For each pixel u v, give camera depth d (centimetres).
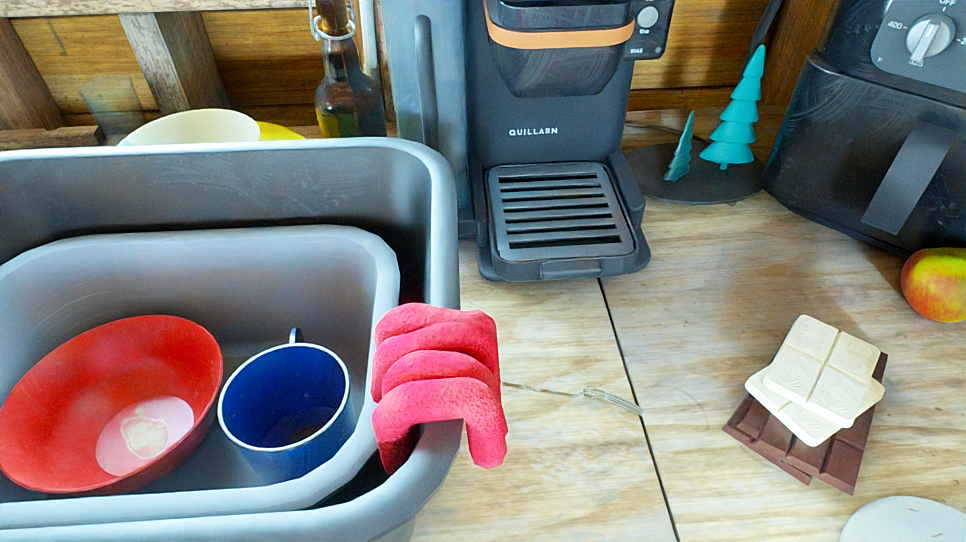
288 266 49.4
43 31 86.6
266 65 92.8
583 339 55.5
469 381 28.6
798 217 68.5
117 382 49.0
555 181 66.6
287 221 50.6
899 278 61.2
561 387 51.7
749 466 46.3
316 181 48.6
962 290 52.8
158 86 78.3
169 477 45.1
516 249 58.3
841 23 55.4
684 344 55.1
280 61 92.5
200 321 52.0
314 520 25.5
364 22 68.8
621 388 51.6
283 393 46.7
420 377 29.2
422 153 46.3
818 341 50.0
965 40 48.7
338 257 48.8
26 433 42.9
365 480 45.2
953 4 48.0
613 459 46.7
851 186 61.2
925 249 56.7
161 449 46.1
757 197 71.3
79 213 48.9
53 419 45.3
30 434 43.1
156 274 49.0
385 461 30.4
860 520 42.0
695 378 52.3
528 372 52.8
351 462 33.5
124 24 72.6
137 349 49.2
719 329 56.4
